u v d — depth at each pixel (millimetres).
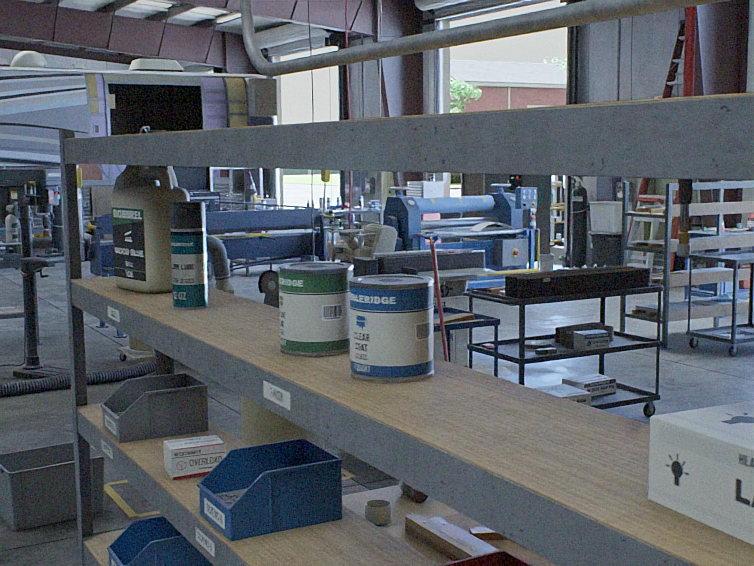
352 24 18451
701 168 685
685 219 1989
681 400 7464
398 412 1136
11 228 8254
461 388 1248
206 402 2182
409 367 1282
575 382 7041
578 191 15293
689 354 9133
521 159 854
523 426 1074
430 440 1025
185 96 23531
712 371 8428
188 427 2169
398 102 19192
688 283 9451
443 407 1156
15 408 7399
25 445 6455
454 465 978
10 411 7314
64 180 2317
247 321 1758
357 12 18261
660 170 717
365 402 1182
